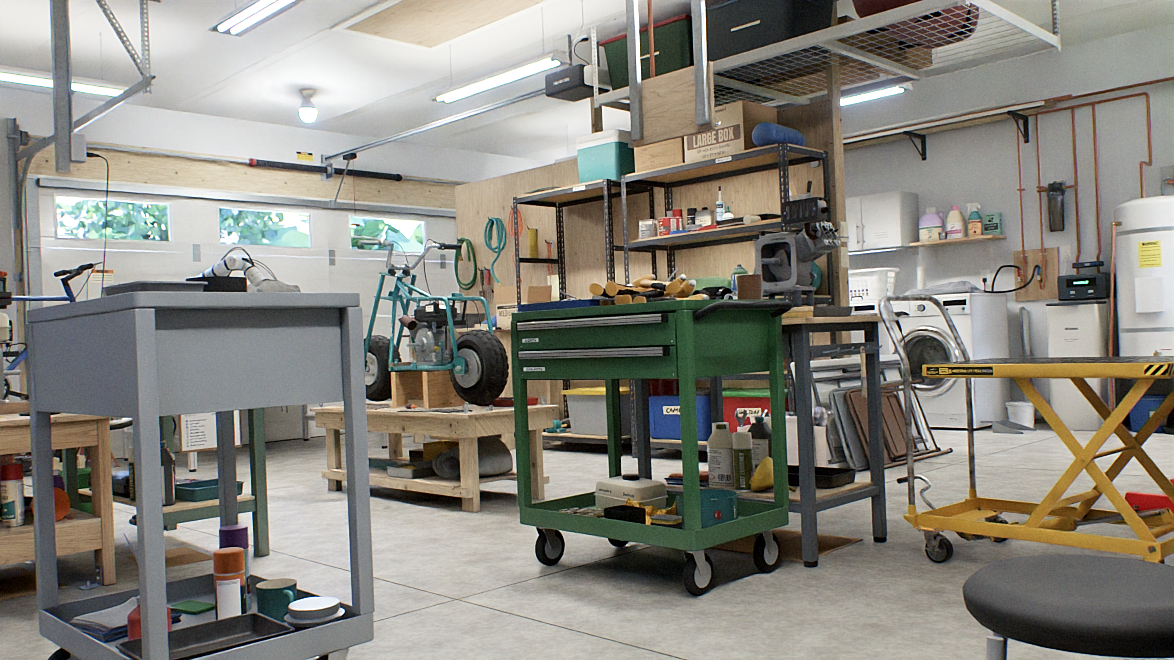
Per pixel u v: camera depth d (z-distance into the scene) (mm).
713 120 3260
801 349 3094
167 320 1767
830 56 5436
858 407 5227
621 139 6336
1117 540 2668
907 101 7911
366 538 2012
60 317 1994
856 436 5207
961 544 3328
